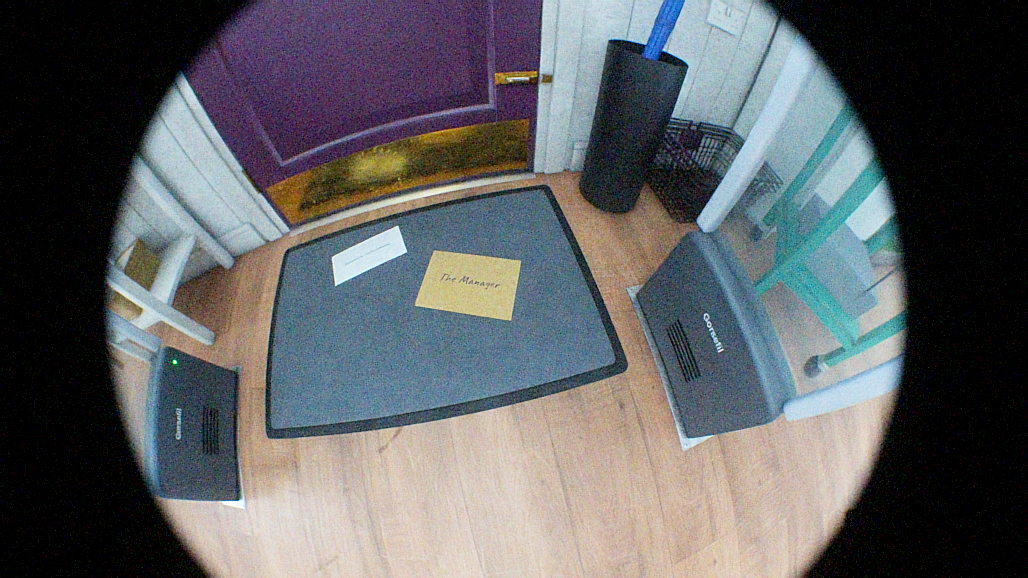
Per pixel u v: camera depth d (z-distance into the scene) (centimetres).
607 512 44.1
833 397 17.8
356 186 73.5
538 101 62.5
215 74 26.2
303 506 42.9
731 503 41.1
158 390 27.4
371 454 49.7
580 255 70.2
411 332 61.3
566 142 74.8
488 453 50.4
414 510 44.9
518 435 51.9
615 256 70.3
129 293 27.7
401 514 44.3
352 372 57.1
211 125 35.8
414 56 45.6
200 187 47.9
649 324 60.5
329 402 53.8
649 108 46.3
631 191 69.6
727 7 30.6
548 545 41.7
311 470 47.0
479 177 84.1
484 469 49.0
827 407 18.6
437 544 41.8
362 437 51.3
